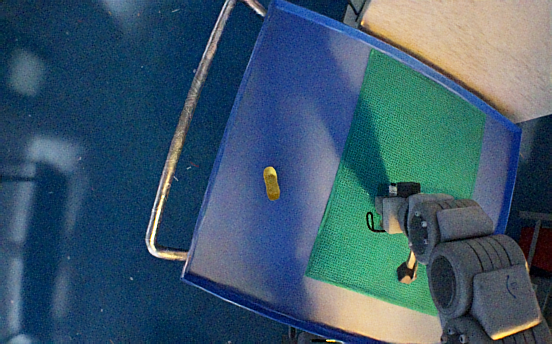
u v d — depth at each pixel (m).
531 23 0.275
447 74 0.537
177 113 1.303
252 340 1.259
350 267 0.500
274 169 0.511
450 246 0.190
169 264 1.274
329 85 0.517
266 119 0.514
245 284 0.502
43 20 1.334
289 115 0.514
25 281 1.265
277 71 0.518
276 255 0.505
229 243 0.506
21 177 1.292
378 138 0.510
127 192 1.288
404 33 0.488
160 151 1.296
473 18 0.349
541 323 0.124
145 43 1.319
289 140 0.513
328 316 0.500
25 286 1.264
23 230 1.279
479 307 0.148
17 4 1.346
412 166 0.508
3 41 1.334
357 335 0.498
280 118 0.514
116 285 1.269
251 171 0.511
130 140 1.298
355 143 0.509
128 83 1.310
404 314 0.499
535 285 1.024
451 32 0.411
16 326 1.250
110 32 1.324
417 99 0.513
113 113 1.304
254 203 0.508
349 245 0.502
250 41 1.316
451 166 0.507
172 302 1.267
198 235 0.505
